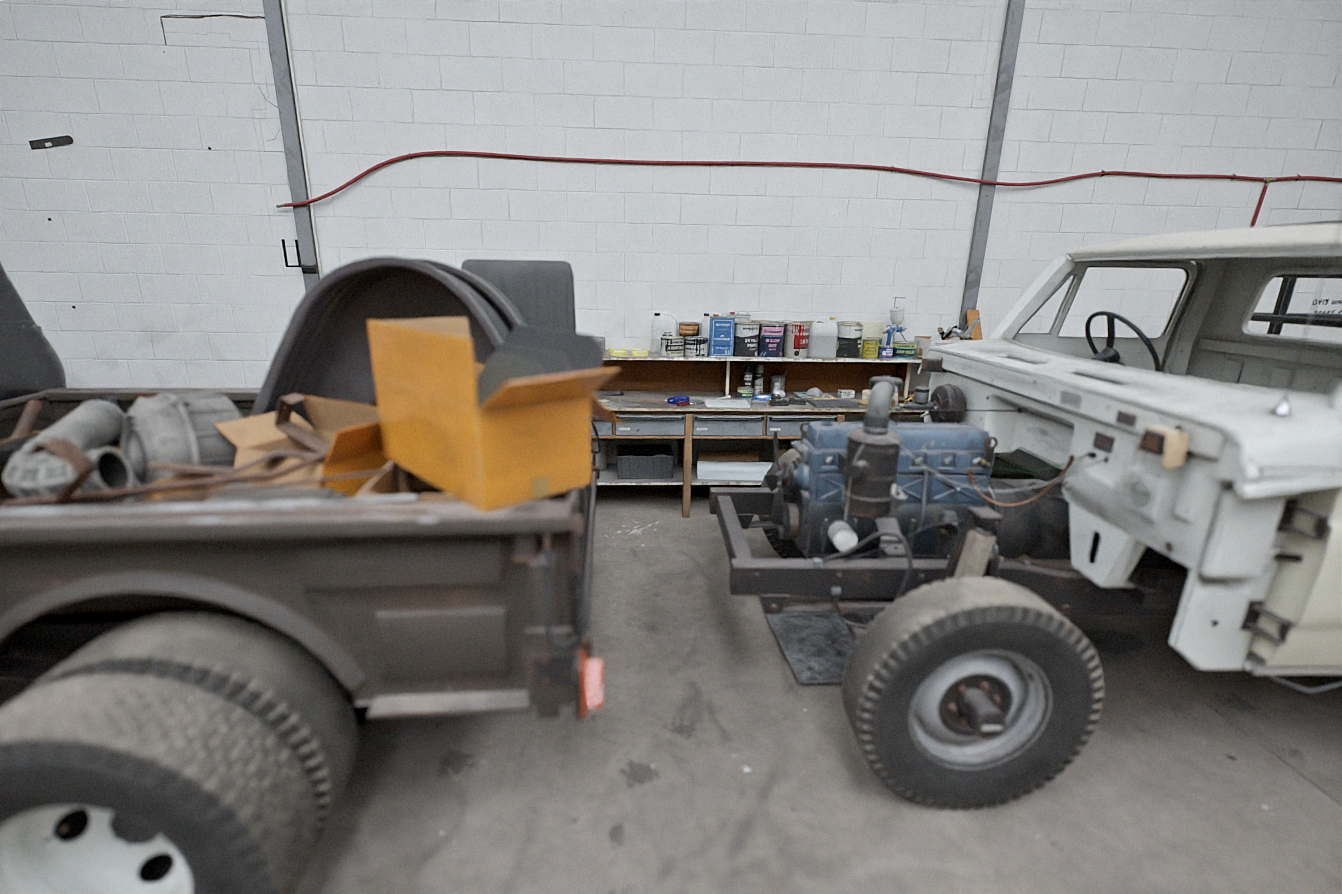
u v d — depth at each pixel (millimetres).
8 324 2570
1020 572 2279
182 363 4426
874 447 2166
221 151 4049
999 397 2780
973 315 4538
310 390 2393
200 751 1290
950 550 2495
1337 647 1767
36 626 1778
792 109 4152
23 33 3804
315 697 1614
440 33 3920
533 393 1376
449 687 2536
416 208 4208
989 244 4479
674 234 4346
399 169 4134
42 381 2715
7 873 1339
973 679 1904
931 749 1945
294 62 3923
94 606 1702
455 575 1530
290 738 1528
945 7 4023
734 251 4399
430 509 1449
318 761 1559
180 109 3966
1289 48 4203
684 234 4349
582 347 1663
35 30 3803
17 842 1345
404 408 1656
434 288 2293
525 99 4052
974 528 2193
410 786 2050
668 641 2877
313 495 1655
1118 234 4507
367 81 3975
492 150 4129
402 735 2272
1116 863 1823
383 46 3923
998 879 1769
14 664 1750
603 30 3961
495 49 3960
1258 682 2656
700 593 3311
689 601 3229
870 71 4111
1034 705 1932
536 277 2665
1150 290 4641
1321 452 1588
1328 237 1881
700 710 2429
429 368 1488
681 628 2984
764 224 4356
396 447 1759
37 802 1223
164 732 1275
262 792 1353
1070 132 4286
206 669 1459
